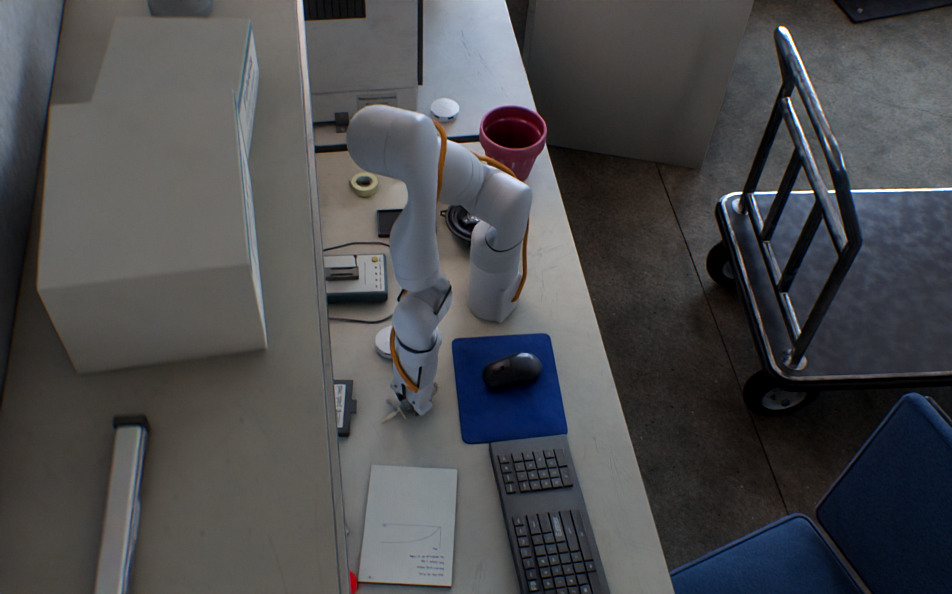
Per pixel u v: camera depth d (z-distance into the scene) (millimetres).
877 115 3532
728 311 2940
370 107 1317
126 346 779
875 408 2756
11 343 810
